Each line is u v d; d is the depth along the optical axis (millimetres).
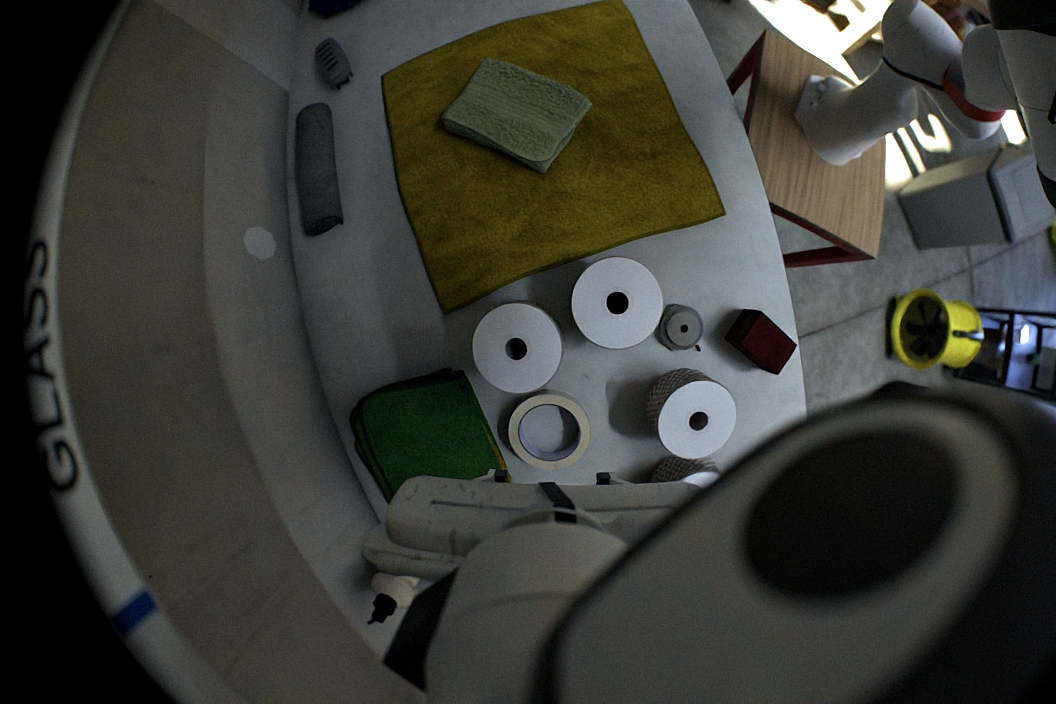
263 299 337
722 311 462
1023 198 695
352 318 425
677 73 433
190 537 129
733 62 1295
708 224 452
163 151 150
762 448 58
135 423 111
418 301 431
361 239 418
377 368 433
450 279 428
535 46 412
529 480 459
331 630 241
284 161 392
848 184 608
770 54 575
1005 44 83
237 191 289
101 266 85
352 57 389
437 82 405
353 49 387
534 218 432
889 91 358
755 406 476
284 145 389
